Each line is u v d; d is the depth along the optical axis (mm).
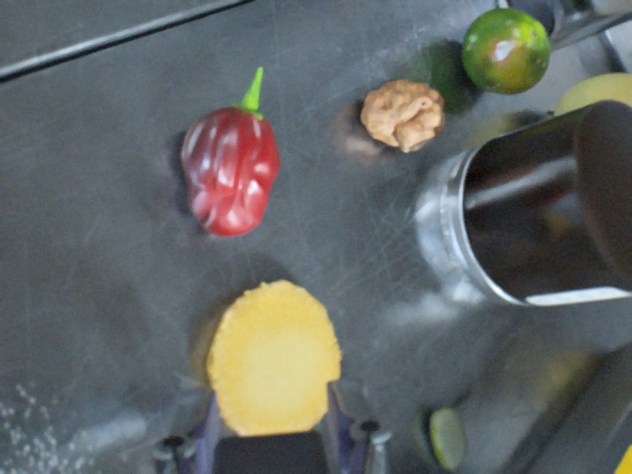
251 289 281
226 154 265
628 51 536
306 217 310
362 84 362
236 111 278
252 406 249
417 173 361
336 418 204
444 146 380
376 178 343
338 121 343
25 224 237
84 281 242
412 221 346
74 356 230
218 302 270
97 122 269
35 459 209
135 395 237
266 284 273
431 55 402
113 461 223
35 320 227
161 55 298
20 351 220
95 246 250
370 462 175
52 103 261
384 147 354
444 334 330
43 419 215
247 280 281
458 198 350
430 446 301
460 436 300
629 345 381
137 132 277
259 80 291
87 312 238
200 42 312
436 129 349
